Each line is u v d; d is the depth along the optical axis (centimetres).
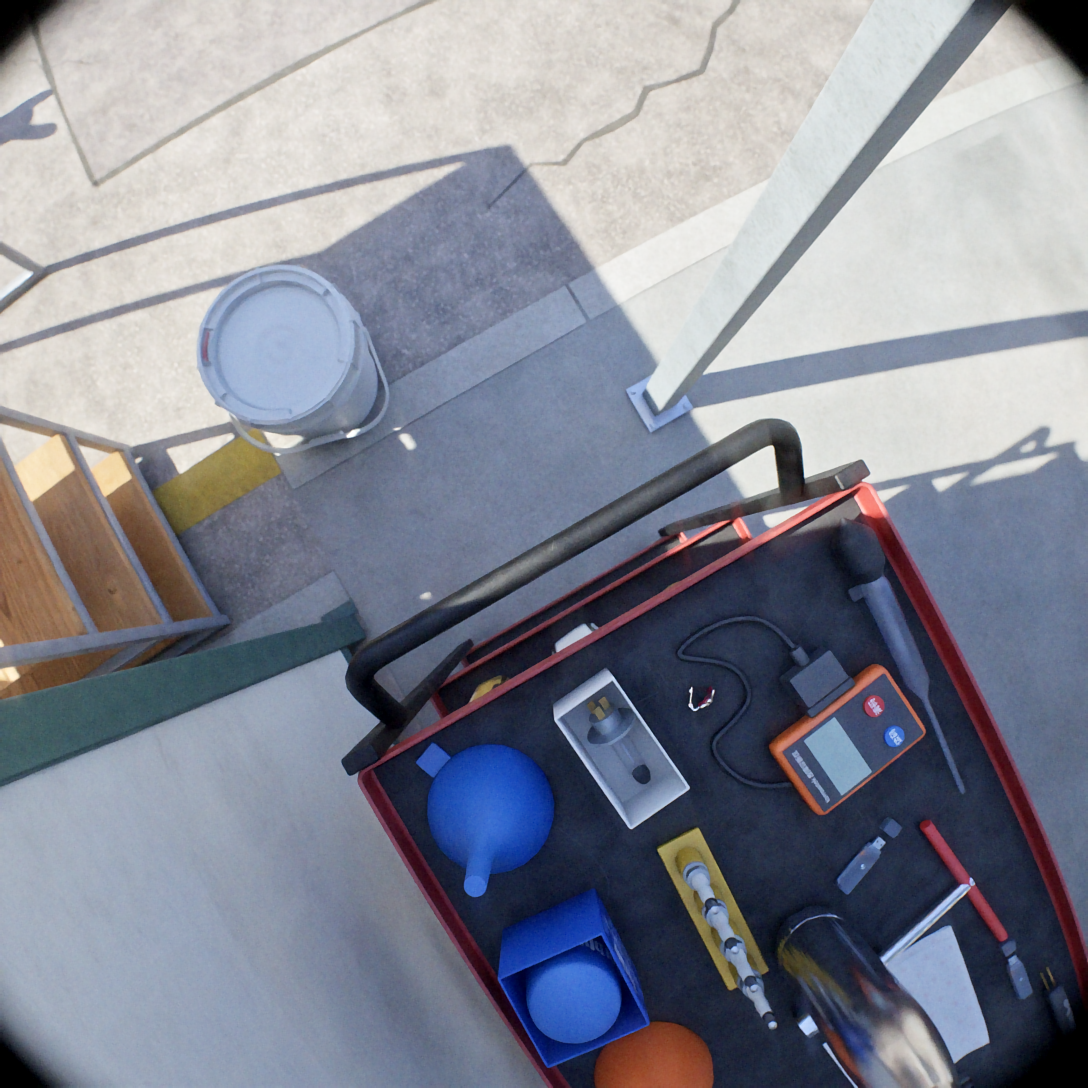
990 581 136.2
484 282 139.4
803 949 46.4
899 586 52.6
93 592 111.8
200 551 137.8
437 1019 77.5
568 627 86.6
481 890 38.7
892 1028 35.2
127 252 140.4
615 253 139.4
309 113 141.2
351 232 140.0
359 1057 59.1
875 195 139.5
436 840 50.5
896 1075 32.5
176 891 50.5
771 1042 51.3
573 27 141.5
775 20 141.3
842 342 138.3
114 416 139.0
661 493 50.2
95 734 50.2
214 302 111.9
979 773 52.0
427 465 138.1
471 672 86.5
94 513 112.3
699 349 97.0
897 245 139.0
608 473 137.7
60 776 45.6
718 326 86.9
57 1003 34.1
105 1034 36.0
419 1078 65.8
